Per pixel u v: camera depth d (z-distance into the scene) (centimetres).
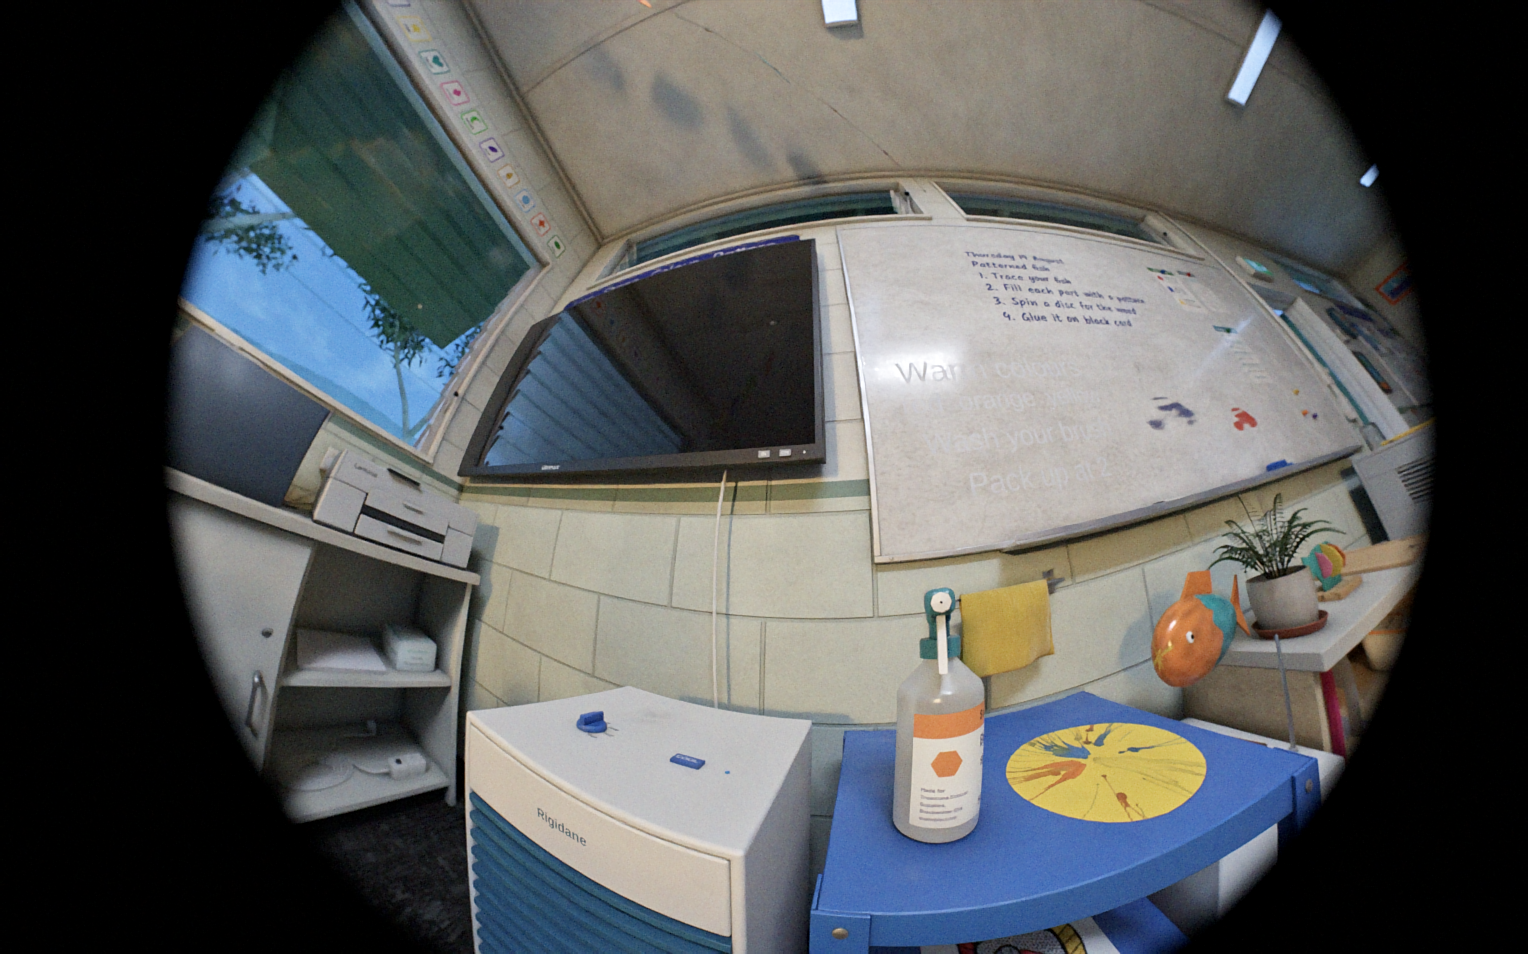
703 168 140.7
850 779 21.5
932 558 51.6
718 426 65.3
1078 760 14.4
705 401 69.3
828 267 99.2
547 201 119.9
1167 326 62.5
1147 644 31.8
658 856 8.5
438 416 80.6
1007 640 36.9
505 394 96.0
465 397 90.7
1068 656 36.9
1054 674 36.1
